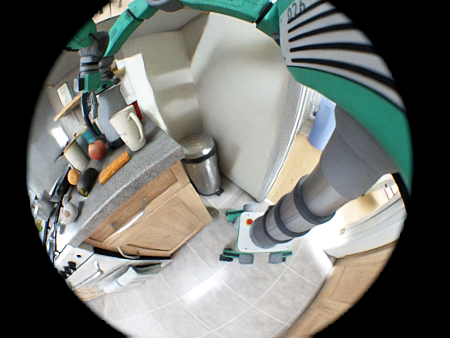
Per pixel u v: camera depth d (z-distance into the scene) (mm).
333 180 100
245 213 607
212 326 253
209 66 518
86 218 124
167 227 459
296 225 195
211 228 913
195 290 521
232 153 922
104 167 245
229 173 1186
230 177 1226
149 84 513
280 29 79
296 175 1173
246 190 1115
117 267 238
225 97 607
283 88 341
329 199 113
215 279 594
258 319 270
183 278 596
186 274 624
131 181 198
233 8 89
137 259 349
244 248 472
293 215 196
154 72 486
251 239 495
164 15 164
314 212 149
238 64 401
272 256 458
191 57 547
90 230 128
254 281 547
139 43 292
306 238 692
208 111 819
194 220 623
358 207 645
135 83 445
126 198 200
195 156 725
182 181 376
